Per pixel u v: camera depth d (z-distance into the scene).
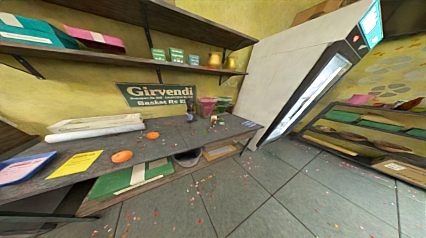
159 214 0.656
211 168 1.031
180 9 0.408
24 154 0.426
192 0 0.557
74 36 0.360
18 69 0.420
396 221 0.668
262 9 0.747
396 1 0.765
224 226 0.612
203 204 0.721
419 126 0.877
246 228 0.607
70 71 0.527
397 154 0.912
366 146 1.025
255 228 0.609
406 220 0.675
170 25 0.510
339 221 0.656
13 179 0.316
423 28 0.736
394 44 0.867
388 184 0.931
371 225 0.643
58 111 0.607
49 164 0.382
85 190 0.780
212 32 0.562
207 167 1.042
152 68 0.671
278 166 1.092
